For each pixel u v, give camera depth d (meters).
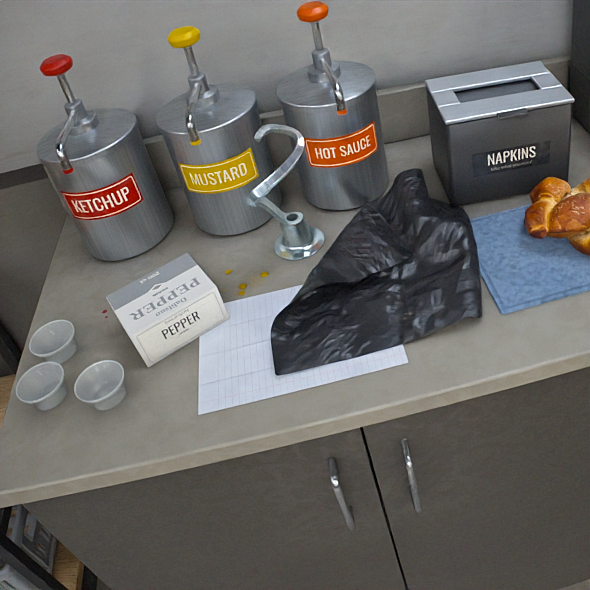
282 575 0.931
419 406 0.713
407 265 0.863
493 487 0.913
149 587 0.869
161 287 0.795
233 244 0.950
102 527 0.752
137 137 0.896
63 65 0.799
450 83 0.960
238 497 0.776
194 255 0.937
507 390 0.772
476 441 0.825
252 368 0.756
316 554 0.913
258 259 0.917
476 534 0.997
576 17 1.036
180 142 0.862
